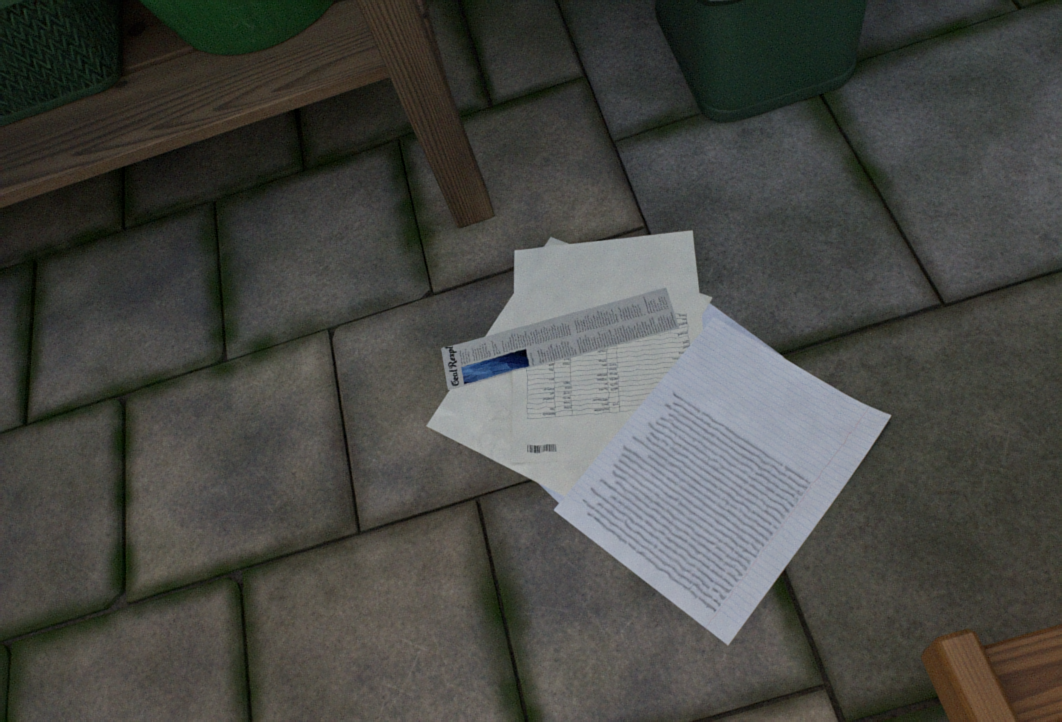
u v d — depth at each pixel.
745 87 1.176
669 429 1.034
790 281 1.096
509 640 0.970
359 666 0.978
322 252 1.270
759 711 0.878
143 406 1.204
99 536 1.122
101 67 1.141
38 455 1.200
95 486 1.159
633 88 1.298
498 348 1.132
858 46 1.252
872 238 1.102
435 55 1.008
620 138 1.264
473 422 1.091
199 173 1.397
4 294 1.357
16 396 1.257
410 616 0.992
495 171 1.276
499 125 1.317
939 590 0.896
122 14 1.186
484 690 0.939
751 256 1.124
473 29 1.428
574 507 1.013
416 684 0.956
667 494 0.999
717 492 0.989
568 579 0.977
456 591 0.996
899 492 0.950
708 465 1.005
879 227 1.107
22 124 1.126
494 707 0.929
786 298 1.086
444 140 1.090
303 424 1.139
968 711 0.599
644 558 0.971
